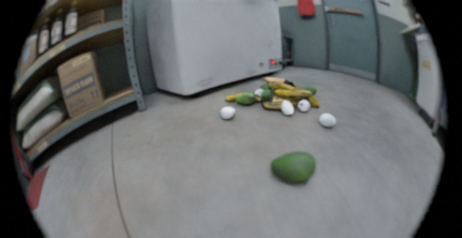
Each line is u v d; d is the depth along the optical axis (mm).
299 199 189
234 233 154
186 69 619
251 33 846
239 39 790
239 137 381
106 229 121
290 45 1894
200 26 583
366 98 578
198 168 287
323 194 183
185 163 303
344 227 111
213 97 735
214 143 366
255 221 169
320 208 161
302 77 1113
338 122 386
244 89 826
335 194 174
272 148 323
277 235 141
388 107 435
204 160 309
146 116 597
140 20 789
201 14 557
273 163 239
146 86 1058
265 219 170
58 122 317
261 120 456
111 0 446
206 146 357
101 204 169
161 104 737
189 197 219
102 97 528
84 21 347
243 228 161
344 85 857
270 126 416
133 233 135
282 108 468
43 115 211
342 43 1326
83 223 103
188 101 721
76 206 131
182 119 522
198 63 653
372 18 705
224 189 233
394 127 274
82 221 106
